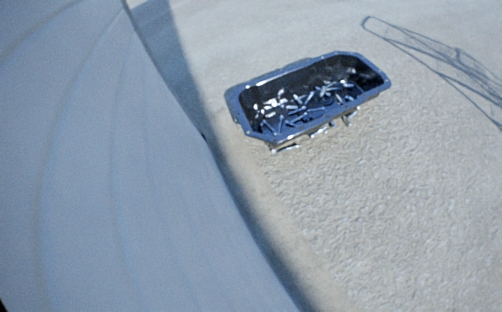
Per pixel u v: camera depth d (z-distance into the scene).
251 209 0.499
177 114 0.361
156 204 0.133
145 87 0.229
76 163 0.062
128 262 0.068
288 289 0.376
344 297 0.362
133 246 0.079
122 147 0.118
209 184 0.338
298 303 0.358
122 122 0.132
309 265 0.413
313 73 0.652
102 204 0.071
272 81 0.602
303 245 0.441
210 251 0.176
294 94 0.680
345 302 0.355
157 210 0.129
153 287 0.072
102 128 0.099
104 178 0.083
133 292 0.057
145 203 0.116
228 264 0.197
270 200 0.509
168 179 0.180
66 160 0.055
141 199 0.114
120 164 0.107
